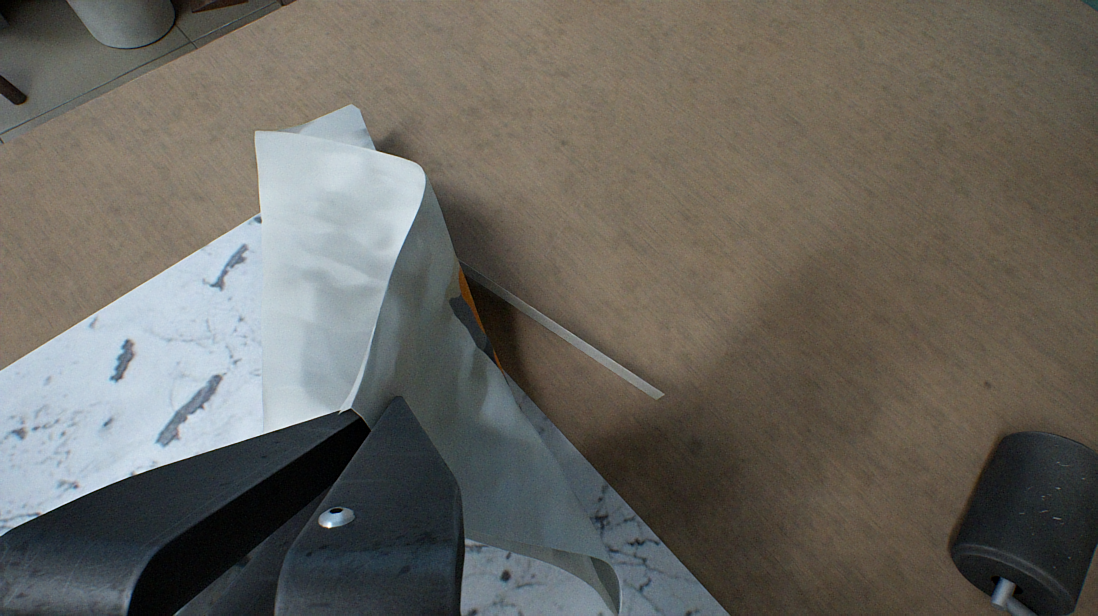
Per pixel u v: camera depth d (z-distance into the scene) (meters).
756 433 0.220
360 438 0.125
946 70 0.309
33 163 0.242
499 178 0.257
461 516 0.079
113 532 0.073
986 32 0.324
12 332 0.213
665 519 0.204
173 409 0.205
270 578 0.107
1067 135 0.297
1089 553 0.183
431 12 0.296
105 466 0.196
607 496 0.205
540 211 0.252
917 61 0.310
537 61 0.288
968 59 0.314
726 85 0.291
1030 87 0.309
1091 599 0.205
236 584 0.106
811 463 0.217
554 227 0.249
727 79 0.293
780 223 0.260
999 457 0.208
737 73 0.295
